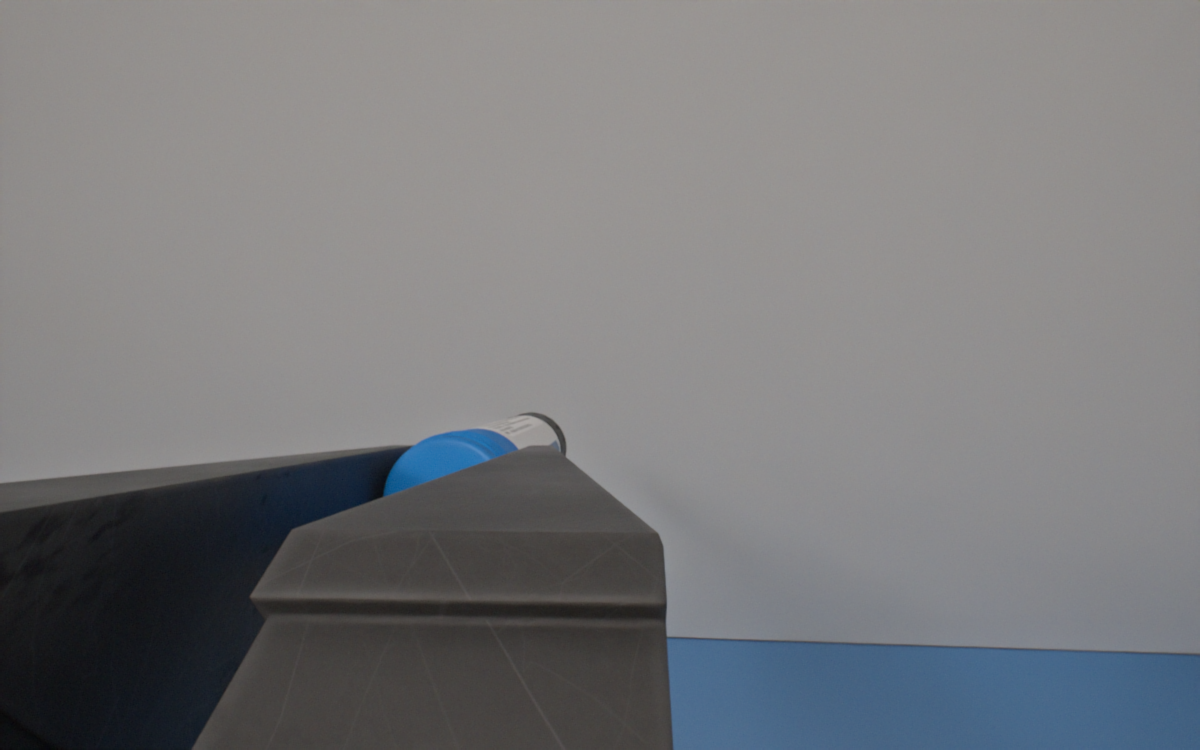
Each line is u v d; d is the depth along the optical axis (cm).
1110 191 17.6
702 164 17.6
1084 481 28.3
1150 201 17.7
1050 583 36.2
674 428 27.0
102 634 5.1
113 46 16.1
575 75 16.0
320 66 16.2
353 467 9.7
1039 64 15.2
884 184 17.8
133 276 22.1
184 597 6.0
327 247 20.6
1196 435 25.4
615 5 14.7
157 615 5.7
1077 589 36.5
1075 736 39.6
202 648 6.3
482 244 20.2
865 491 29.9
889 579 36.9
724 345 23.0
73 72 16.7
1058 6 14.2
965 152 16.9
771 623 43.1
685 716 42.0
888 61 15.3
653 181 18.1
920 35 14.8
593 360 24.0
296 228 20.1
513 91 16.4
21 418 29.2
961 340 22.2
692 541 34.7
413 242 20.3
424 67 16.0
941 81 15.6
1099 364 22.7
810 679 43.3
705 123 16.7
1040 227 18.6
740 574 37.6
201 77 16.6
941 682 42.6
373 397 26.5
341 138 17.7
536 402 26.2
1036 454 26.9
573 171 18.0
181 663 6.0
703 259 20.1
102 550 5.1
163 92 16.9
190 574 6.1
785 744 40.3
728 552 35.5
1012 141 16.6
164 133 17.8
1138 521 30.6
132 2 15.3
